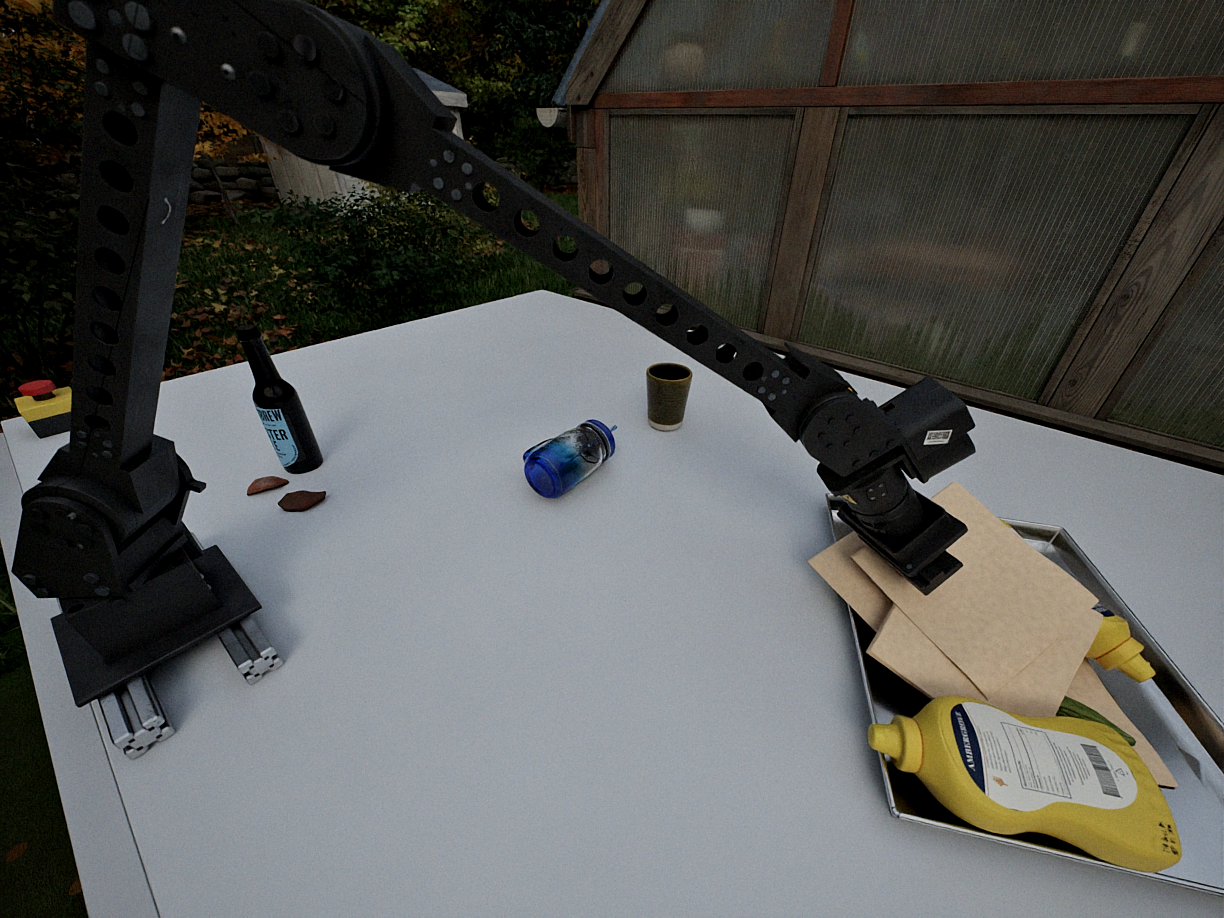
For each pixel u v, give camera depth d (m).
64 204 8.013
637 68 1.400
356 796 0.388
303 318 3.810
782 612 0.555
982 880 0.355
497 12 13.490
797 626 0.539
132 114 0.255
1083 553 0.616
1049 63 0.908
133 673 0.431
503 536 0.646
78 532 0.377
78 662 0.438
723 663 0.498
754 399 1.019
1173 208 0.881
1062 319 1.049
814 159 1.206
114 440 0.361
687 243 1.534
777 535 0.664
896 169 1.121
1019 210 1.019
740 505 0.717
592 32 1.416
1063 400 1.097
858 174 1.171
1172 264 0.910
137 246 0.290
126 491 0.387
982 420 0.971
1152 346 0.972
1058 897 0.349
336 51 0.228
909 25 1.006
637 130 1.480
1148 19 0.820
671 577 0.594
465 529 0.655
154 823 0.369
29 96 5.173
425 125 0.266
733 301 1.518
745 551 0.636
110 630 0.428
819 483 0.770
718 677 0.484
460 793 0.392
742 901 0.341
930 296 1.183
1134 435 1.029
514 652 0.501
